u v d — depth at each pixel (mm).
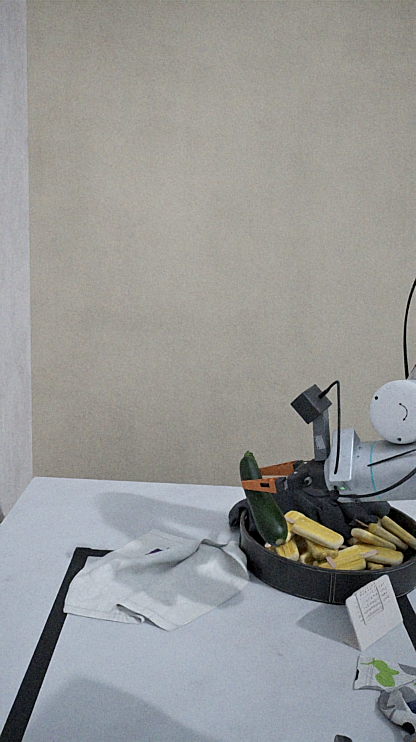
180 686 1111
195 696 1090
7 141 1915
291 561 1374
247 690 1109
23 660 1157
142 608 1296
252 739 1007
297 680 1138
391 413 1105
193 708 1064
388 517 1581
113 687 1102
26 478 2273
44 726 1014
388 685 1132
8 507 2096
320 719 1053
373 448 1135
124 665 1156
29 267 2185
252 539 1458
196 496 1840
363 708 1081
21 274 2105
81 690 1092
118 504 1770
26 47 2040
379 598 1290
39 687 1094
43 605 1316
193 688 1108
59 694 1081
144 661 1168
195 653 1195
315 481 1186
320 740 1011
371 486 1121
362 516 1527
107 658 1171
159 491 1862
